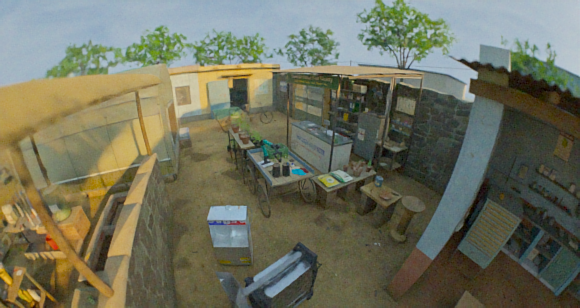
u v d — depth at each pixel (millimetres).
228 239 2231
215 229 2258
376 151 4765
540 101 367
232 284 1178
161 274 1592
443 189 3360
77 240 1901
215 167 4816
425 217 2902
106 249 1640
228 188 3967
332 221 3064
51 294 903
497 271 1373
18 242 1071
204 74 8622
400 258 2211
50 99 300
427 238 1303
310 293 1794
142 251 1357
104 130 2971
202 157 5360
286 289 1341
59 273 1287
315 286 1992
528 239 1184
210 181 4197
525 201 1507
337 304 1738
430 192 3590
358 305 1688
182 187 3930
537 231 1040
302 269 1485
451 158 3114
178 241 2549
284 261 1453
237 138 4242
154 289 1258
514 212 1019
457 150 2959
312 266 1517
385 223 2910
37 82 269
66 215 1834
